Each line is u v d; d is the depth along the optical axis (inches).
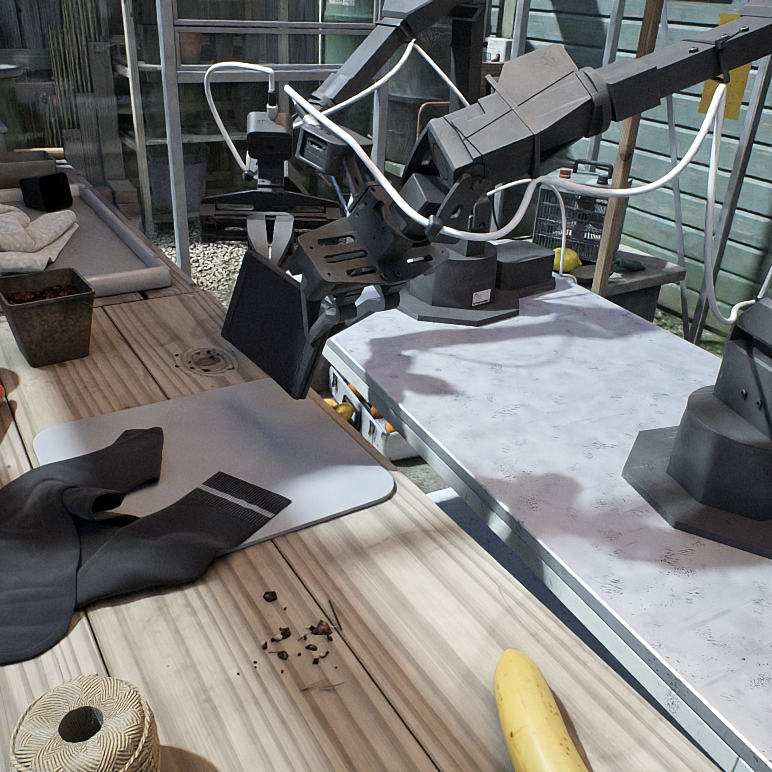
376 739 18.15
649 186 20.76
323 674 19.76
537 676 18.42
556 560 25.56
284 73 78.46
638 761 17.98
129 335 37.23
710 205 21.54
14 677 19.20
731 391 28.49
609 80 20.29
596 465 30.60
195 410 30.86
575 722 18.85
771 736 19.74
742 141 87.46
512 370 37.78
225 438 29.13
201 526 24.32
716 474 27.30
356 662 20.16
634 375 37.97
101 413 30.66
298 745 17.91
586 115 20.54
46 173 56.86
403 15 35.57
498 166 20.45
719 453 27.08
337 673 19.81
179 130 75.28
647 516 27.78
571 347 40.56
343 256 23.21
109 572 21.76
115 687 16.11
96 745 14.95
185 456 27.92
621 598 23.96
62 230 47.78
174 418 30.24
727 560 25.83
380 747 17.97
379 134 87.31
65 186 53.95
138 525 23.51
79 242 48.04
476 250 43.16
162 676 19.45
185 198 78.51
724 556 26.01
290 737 18.08
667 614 23.44
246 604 21.81
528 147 20.22
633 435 32.82
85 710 15.87
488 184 20.61
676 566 25.43
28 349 33.14
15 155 58.60
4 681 19.08
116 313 39.50
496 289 46.72
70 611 20.85
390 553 24.05
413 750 17.94
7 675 19.24
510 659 18.88
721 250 93.30
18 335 32.87
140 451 27.22
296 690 19.28
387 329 41.44
